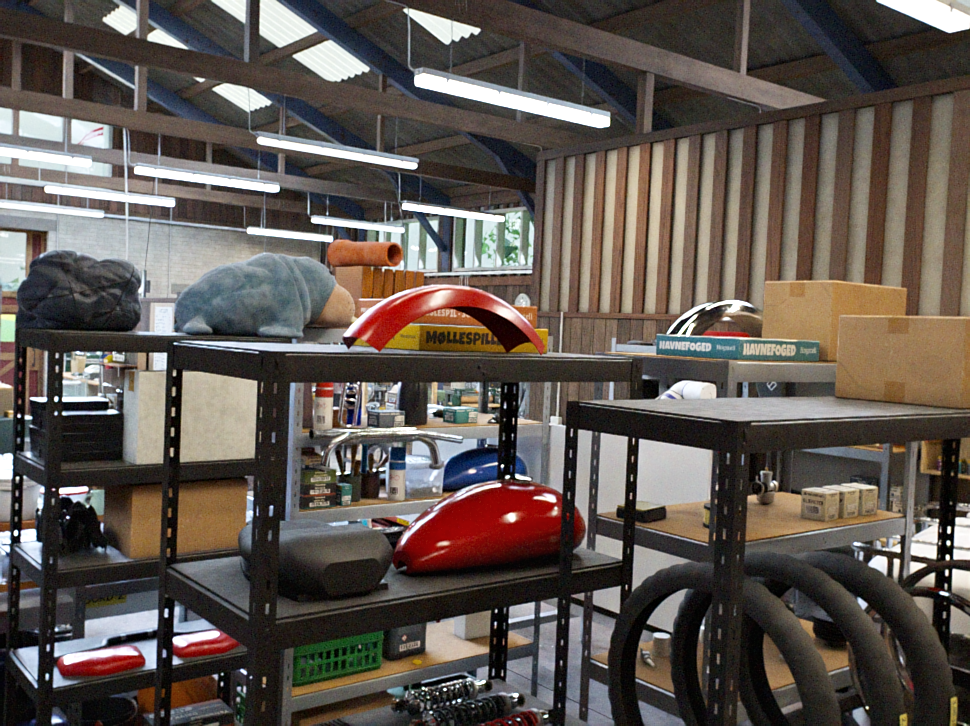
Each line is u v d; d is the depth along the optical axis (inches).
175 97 600.45
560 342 294.60
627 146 275.50
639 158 271.38
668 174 262.97
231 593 69.67
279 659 123.53
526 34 241.73
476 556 76.85
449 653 155.94
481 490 81.87
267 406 62.63
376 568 70.51
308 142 320.12
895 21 324.76
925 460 199.26
